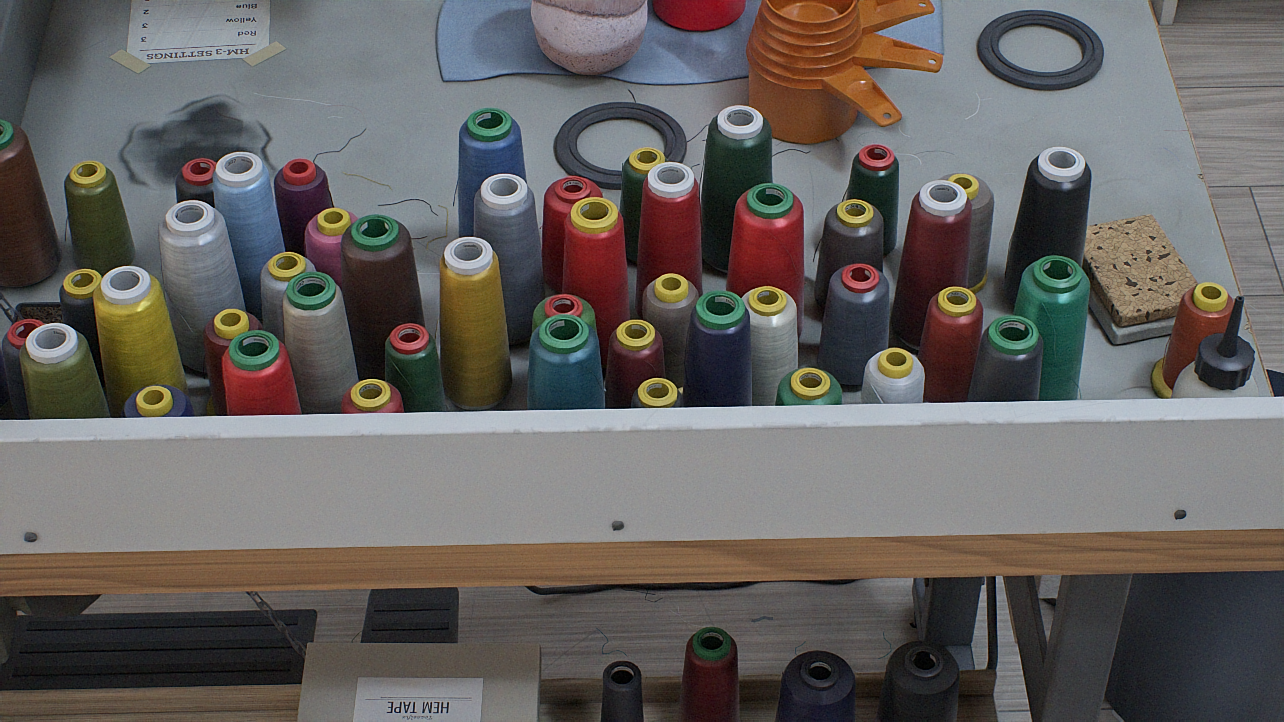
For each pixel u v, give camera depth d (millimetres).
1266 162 2704
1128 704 2109
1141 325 1440
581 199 1425
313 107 1610
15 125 1426
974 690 1775
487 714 1656
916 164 1569
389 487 1293
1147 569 1363
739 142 1418
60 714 1761
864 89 1543
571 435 1269
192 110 1606
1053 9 1696
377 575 1346
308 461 1277
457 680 1677
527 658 1692
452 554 1335
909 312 1420
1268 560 1361
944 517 1325
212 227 1359
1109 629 1525
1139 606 2014
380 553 1333
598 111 1599
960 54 1656
